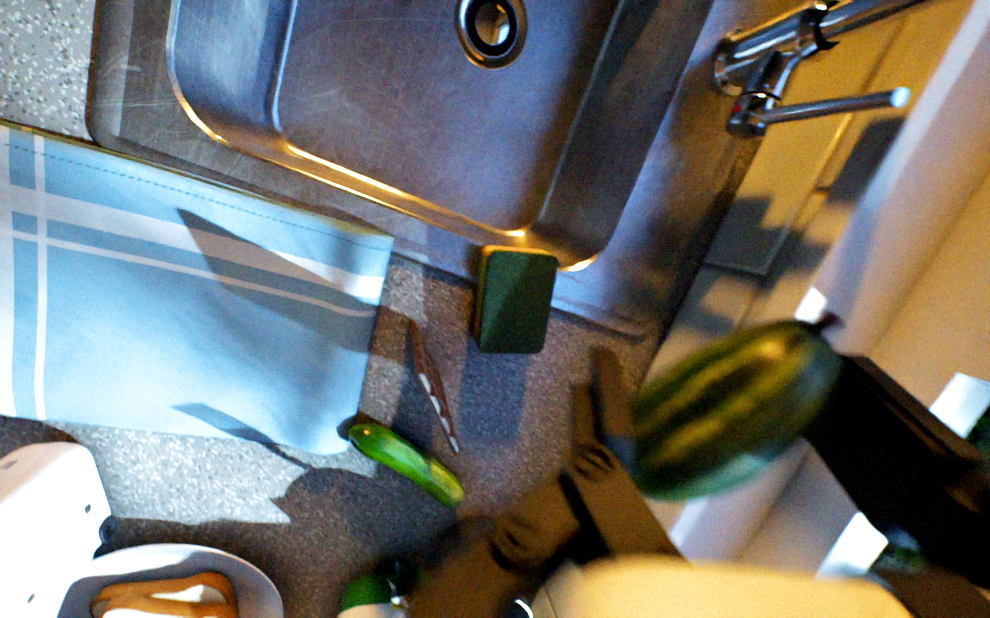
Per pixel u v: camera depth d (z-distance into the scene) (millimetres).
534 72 466
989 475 77
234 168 284
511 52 453
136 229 278
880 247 277
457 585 74
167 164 272
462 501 438
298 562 412
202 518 369
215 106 307
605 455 89
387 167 462
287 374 337
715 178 380
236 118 337
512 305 337
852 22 252
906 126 248
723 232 391
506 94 467
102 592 349
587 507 77
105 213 270
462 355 379
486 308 333
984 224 274
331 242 306
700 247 405
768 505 345
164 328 304
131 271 286
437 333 366
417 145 462
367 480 399
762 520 350
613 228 374
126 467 337
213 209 283
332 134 437
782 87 295
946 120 254
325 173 362
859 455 101
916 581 56
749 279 350
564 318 393
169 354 311
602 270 383
